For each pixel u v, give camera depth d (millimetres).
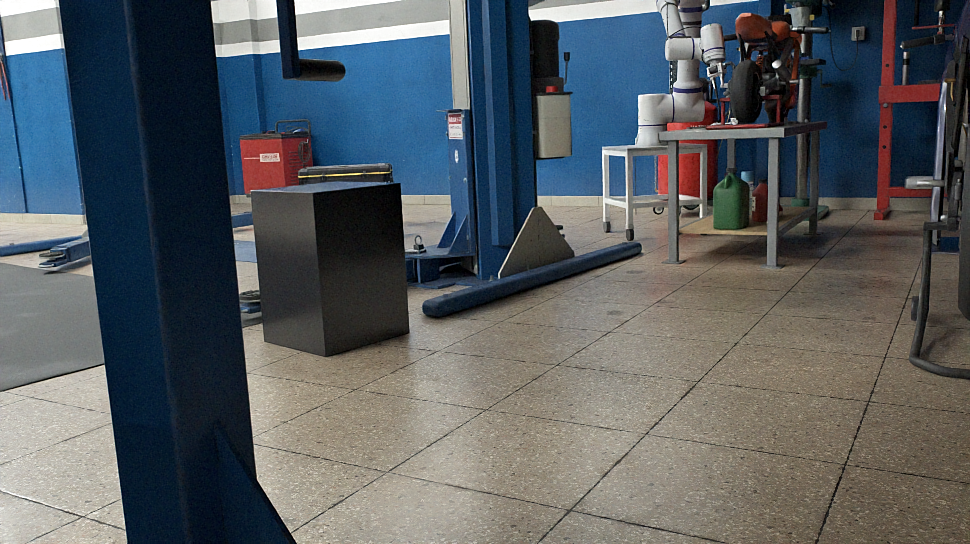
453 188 3748
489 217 3577
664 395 2080
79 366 2571
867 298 3014
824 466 1629
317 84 7625
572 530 1422
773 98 3829
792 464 1645
